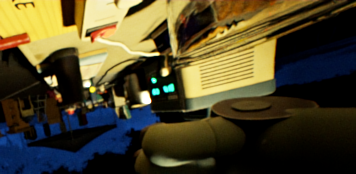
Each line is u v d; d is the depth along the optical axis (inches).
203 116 28.89
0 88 180.21
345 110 2.06
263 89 24.74
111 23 10.41
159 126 2.45
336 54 1849.71
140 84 43.23
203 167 2.75
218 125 2.28
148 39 22.50
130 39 20.96
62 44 17.88
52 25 12.47
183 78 25.32
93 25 10.26
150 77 34.10
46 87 230.47
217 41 8.38
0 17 10.34
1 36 12.89
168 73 27.31
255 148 2.30
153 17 16.60
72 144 370.80
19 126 291.08
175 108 28.40
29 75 154.71
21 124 293.29
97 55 21.89
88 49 21.07
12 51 97.47
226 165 2.74
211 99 24.95
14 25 11.44
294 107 2.22
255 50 24.40
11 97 249.41
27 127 299.06
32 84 193.80
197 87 24.91
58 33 13.85
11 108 260.28
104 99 86.34
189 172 2.75
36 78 170.84
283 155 2.17
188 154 2.30
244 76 24.67
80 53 21.85
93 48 21.12
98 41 19.27
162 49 19.84
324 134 2.03
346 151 2.00
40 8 10.31
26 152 1704.10
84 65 24.02
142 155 2.94
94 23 10.05
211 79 24.75
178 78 25.95
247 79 24.70
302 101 2.28
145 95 43.42
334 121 2.03
